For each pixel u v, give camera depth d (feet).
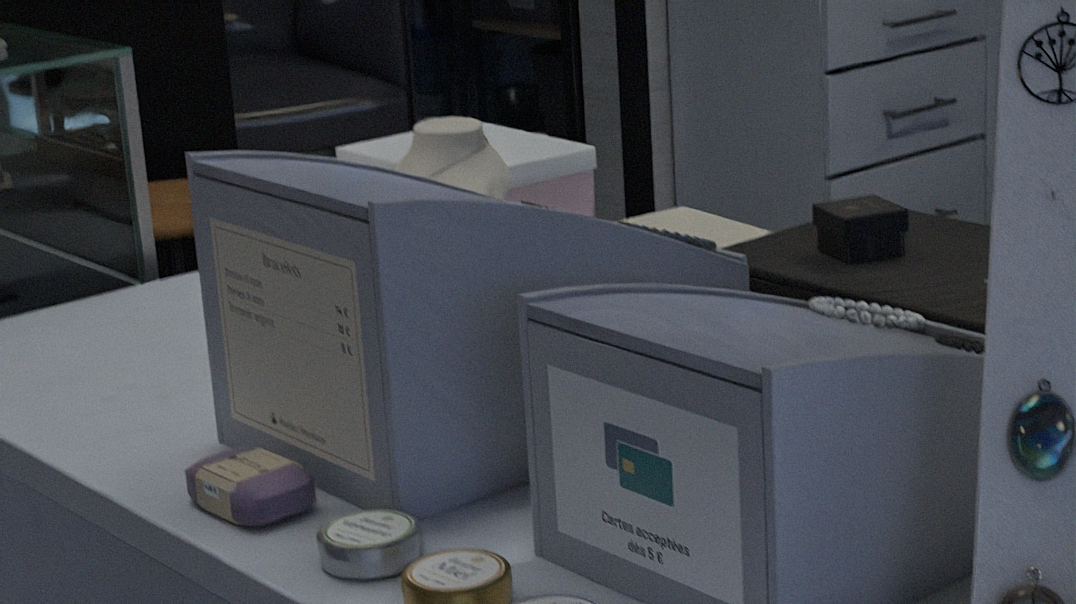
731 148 14.535
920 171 14.419
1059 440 3.199
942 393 3.538
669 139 15.017
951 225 4.930
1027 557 3.216
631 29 14.581
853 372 3.379
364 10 17.054
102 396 4.966
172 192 11.385
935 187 14.556
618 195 14.887
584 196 6.009
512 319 4.141
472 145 5.406
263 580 3.868
